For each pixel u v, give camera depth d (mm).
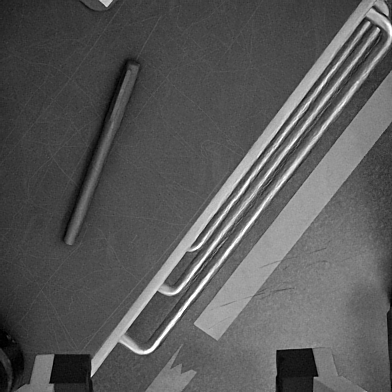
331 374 277
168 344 1835
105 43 737
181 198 759
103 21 733
